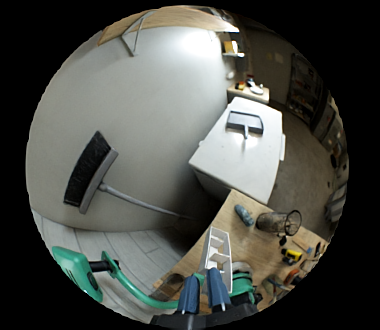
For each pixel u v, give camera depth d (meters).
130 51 0.133
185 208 1.284
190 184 1.040
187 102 0.491
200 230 1.103
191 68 0.368
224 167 0.501
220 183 0.535
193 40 0.232
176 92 0.401
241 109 0.654
